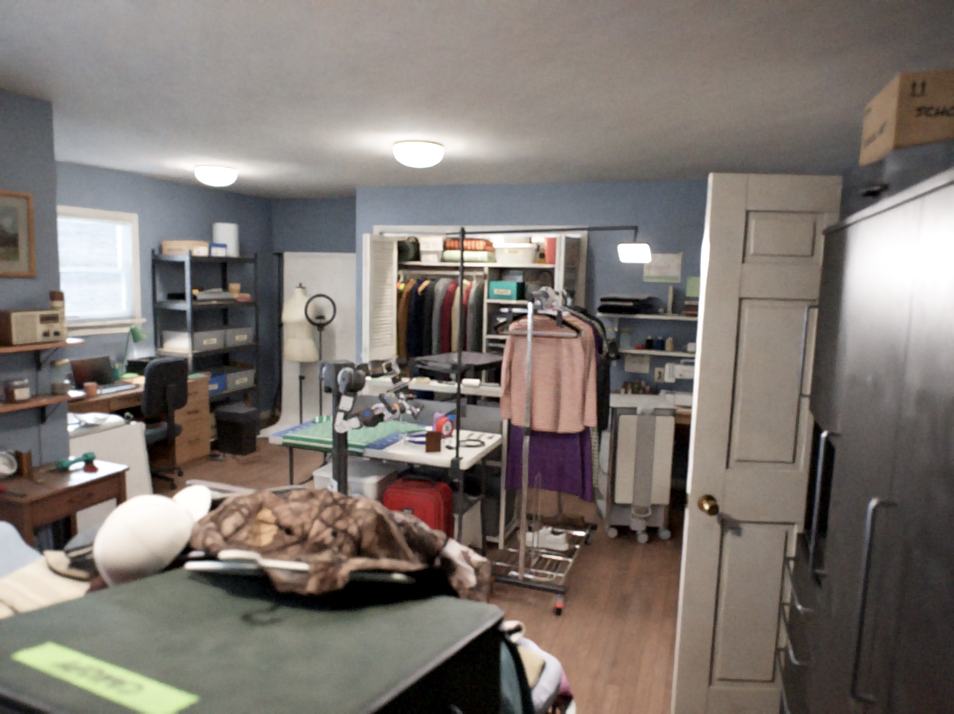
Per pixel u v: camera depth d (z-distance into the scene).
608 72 2.426
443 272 6.263
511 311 3.277
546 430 3.628
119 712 0.683
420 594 1.111
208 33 2.125
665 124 3.220
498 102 2.895
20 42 2.248
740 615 2.281
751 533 2.242
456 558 1.512
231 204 6.639
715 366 2.170
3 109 2.872
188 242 5.658
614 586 3.596
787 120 3.066
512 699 1.267
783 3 1.775
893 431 1.117
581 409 3.548
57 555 1.454
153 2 1.882
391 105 2.997
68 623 0.933
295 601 1.058
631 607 3.371
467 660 0.922
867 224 1.427
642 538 4.175
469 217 5.634
